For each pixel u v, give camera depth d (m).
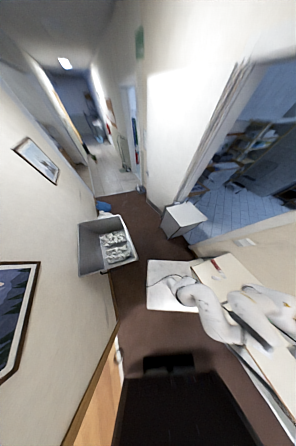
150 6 0.783
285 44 0.378
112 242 1.500
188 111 0.734
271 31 0.392
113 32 1.357
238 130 0.863
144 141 1.785
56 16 1.246
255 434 0.613
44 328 0.509
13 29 1.488
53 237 0.806
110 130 4.370
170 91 0.757
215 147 0.851
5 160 0.684
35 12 1.186
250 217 2.300
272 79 1.423
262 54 0.428
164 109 0.871
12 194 0.634
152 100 0.916
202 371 0.950
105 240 1.519
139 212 2.402
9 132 0.819
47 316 0.543
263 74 0.520
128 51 1.230
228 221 2.228
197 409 0.714
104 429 0.840
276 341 0.246
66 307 0.667
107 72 2.102
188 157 0.938
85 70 3.885
